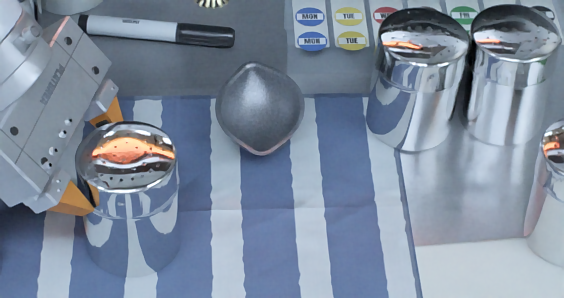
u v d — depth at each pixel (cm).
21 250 95.8
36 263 94.9
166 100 107.6
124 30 112.1
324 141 104.7
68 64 90.5
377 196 100.6
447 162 103.4
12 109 84.8
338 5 111.8
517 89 100.3
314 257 96.1
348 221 98.7
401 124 102.1
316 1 112.1
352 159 103.3
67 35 91.4
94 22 112.3
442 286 94.5
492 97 101.6
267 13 116.0
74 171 101.7
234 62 111.3
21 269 94.5
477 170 102.9
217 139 104.6
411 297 93.6
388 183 101.6
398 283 94.5
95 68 92.3
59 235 96.9
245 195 100.3
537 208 94.4
